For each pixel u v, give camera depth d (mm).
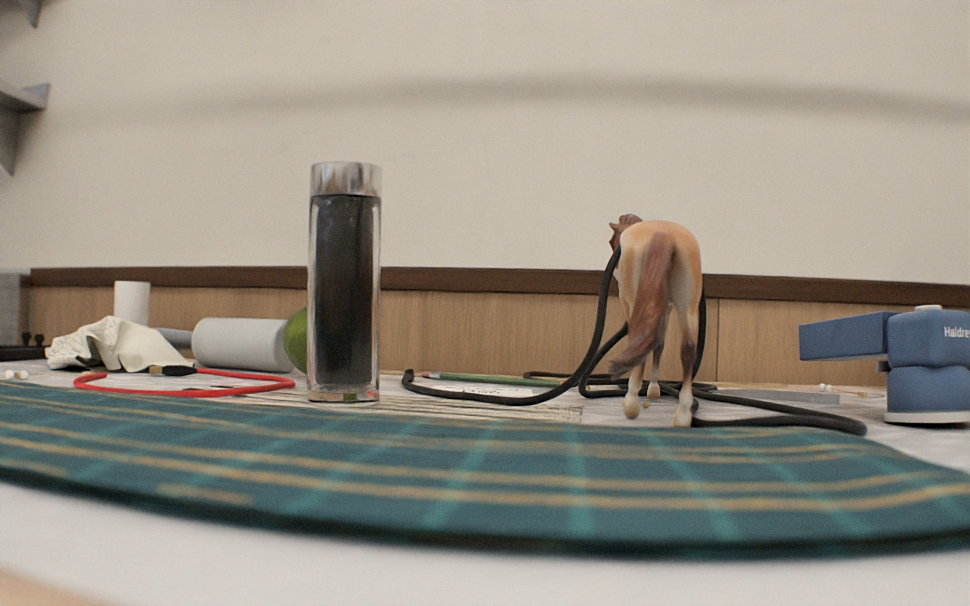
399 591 117
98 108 861
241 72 819
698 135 720
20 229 882
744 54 712
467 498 164
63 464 165
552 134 748
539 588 121
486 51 764
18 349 592
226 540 137
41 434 198
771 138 706
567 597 116
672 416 398
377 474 184
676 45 726
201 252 821
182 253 826
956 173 665
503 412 402
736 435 275
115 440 202
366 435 249
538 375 692
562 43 749
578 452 226
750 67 711
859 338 389
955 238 665
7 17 909
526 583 124
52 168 873
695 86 722
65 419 228
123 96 853
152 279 826
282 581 117
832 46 694
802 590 115
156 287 832
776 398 509
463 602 113
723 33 717
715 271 714
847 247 689
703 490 174
